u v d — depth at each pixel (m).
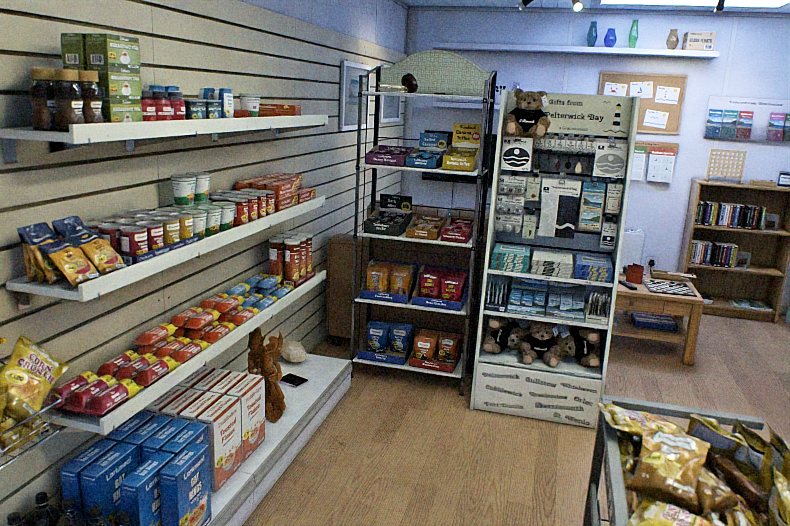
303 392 3.073
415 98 5.534
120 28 2.001
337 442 2.945
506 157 3.212
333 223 4.112
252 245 3.034
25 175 1.690
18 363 1.462
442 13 5.310
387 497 2.555
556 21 5.093
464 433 3.079
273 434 2.681
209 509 2.102
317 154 3.711
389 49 4.915
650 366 3.988
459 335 3.649
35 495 1.785
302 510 2.448
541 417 3.238
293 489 2.576
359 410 3.256
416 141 5.619
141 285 2.234
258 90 2.919
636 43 4.977
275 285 2.963
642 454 1.257
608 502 1.444
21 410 1.417
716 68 4.869
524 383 3.220
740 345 4.422
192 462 1.961
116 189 2.070
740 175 4.852
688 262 5.024
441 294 3.458
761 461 1.394
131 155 2.124
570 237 3.220
